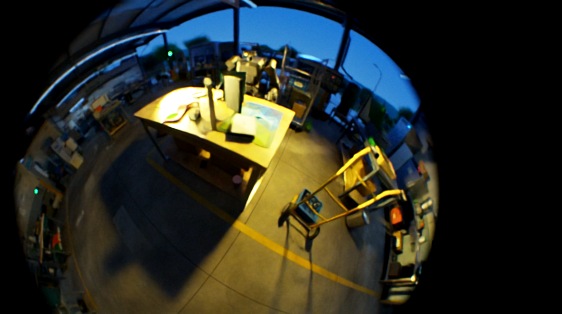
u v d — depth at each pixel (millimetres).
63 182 1703
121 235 1115
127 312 594
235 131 533
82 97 2023
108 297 625
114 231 1130
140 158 1728
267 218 1235
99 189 1461
